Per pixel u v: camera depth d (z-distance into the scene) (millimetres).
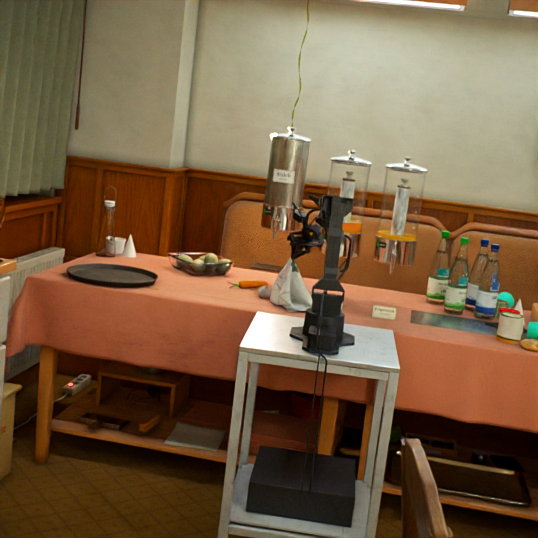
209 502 3193
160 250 4234
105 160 4206
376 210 4163
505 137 4112
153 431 3444
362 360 2504
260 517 2646
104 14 4130
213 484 3349
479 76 4092
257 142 4333
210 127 4365
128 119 4186
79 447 3550
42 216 4148
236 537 2955
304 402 3588
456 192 4192
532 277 4006
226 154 4371
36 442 3338
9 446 3208
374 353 2597
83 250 4325
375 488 2533
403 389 2985
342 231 2672
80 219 4303
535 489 3321
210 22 4285
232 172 4380
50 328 3209
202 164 4402
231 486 2578
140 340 3133
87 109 4216
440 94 4137
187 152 4407
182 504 3151
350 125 4236
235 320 3057
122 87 4168
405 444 1497
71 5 3897
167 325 3112
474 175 4165
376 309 3181
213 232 4439
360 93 4204
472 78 4099
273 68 4263
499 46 4055
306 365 2495
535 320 3343
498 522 3311
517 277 4017
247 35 4262
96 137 4229
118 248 3843
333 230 2668
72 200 4295
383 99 4189
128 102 4173
